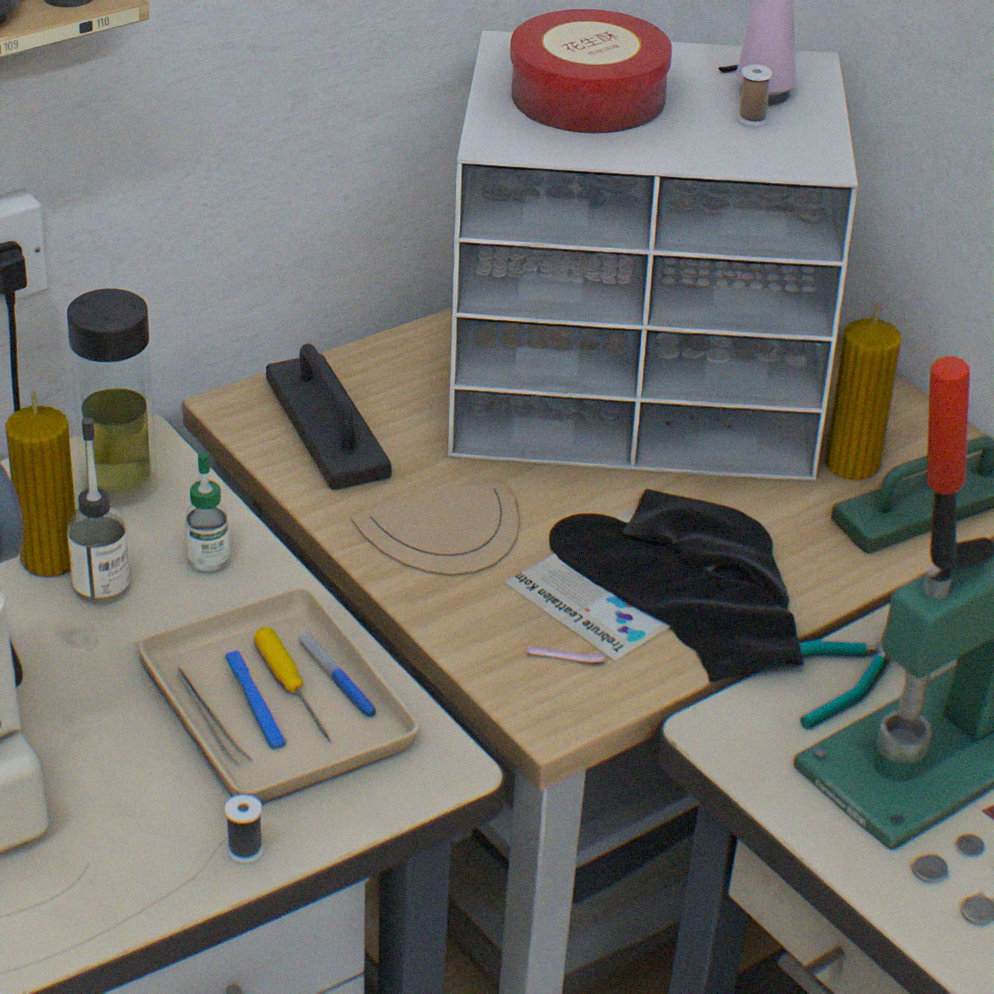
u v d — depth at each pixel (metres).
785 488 1.787
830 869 1.389
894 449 1.834
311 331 2.035
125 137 1.832
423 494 1.768
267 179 1.935
